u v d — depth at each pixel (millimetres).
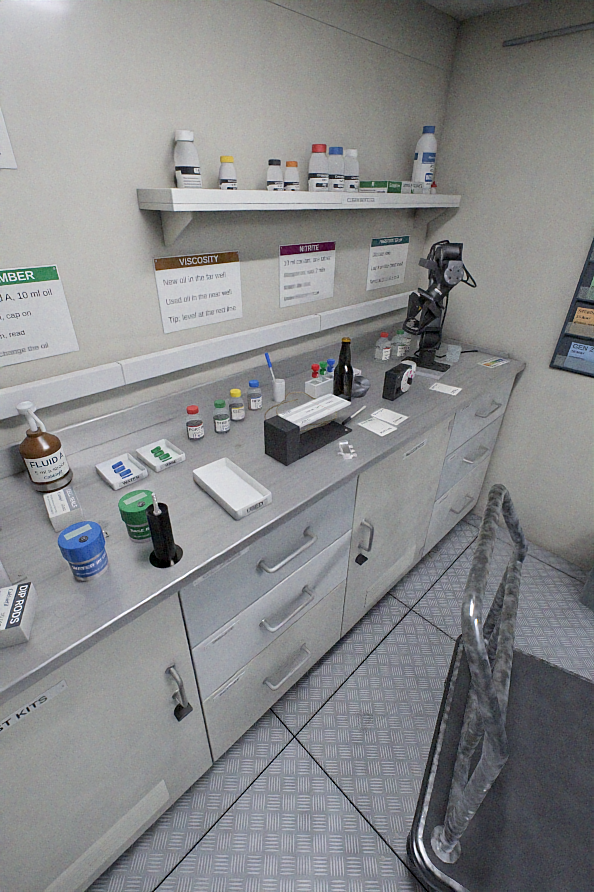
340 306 1716
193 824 1158
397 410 1393
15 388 976
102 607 718
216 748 1187
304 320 1549
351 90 1350
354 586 1460
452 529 2200
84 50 851
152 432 1246
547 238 1619
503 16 1480
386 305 1885
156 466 1058
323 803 1201
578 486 1864
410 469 1416
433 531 1878
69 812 841
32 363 999
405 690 1479
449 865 882
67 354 1047
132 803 990
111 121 928
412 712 1416
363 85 1376
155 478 1045
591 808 968
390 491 1367
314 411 1147
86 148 915
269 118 1188
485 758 696
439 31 1524
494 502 892
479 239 1795
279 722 1385
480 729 926
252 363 1495
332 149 1271
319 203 1219
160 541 775
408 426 1297
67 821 847
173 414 1320
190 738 1065
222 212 1195
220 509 945
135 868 1081
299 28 1150
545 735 1099
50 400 1027
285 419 1103
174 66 974
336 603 1404
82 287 1013
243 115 1132
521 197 1633
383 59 1393
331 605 1380
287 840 1132
